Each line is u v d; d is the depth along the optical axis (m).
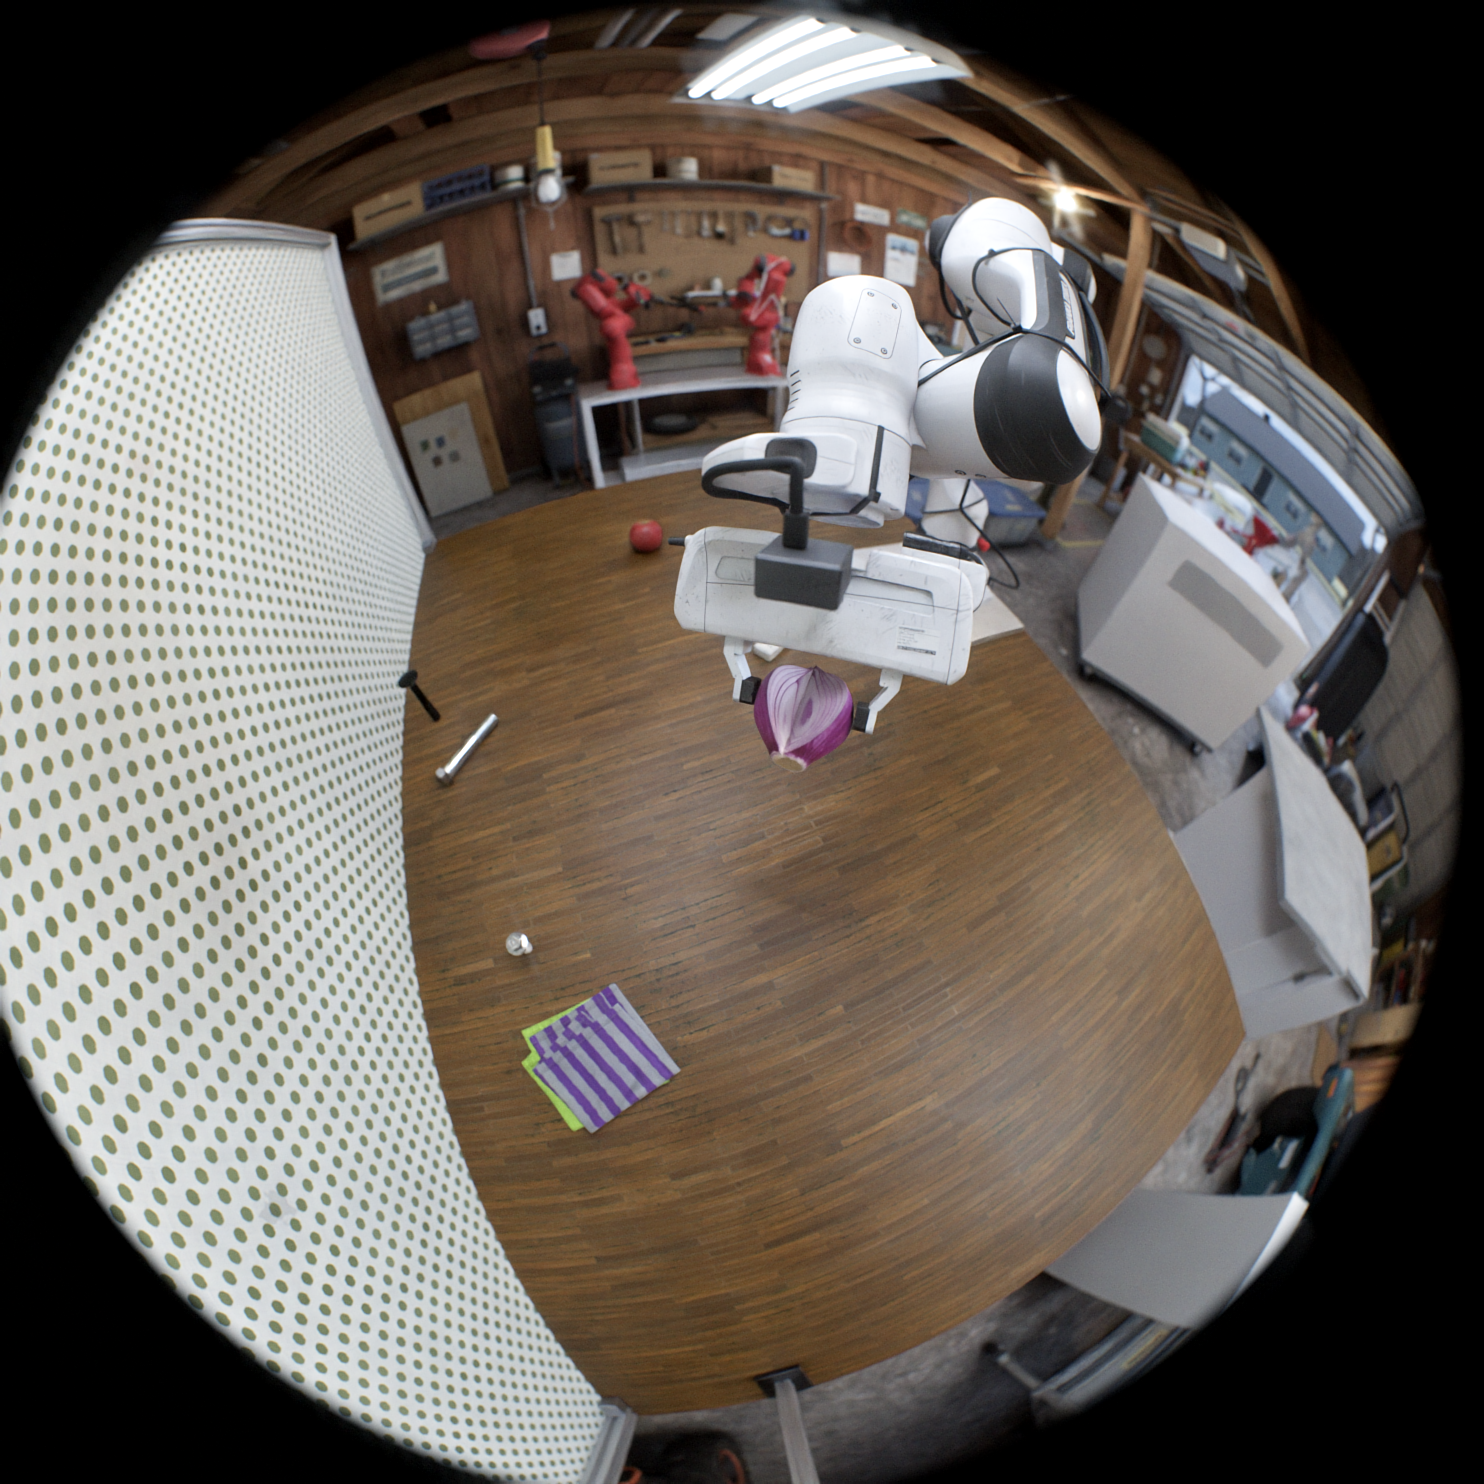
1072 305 0.144
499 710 0.709
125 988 0.087
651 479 1.120
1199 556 0.934
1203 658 1.165
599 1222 0.333
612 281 1.498
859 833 0.588
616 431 2.722
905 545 0.256
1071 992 0.446
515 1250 0.298
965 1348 0.370
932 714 0.686
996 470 0.226
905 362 0.196
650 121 0.749
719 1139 0.396
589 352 2.208
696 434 2.554
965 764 0.637
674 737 0.672
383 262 1.078
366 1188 0.202
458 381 2.022
